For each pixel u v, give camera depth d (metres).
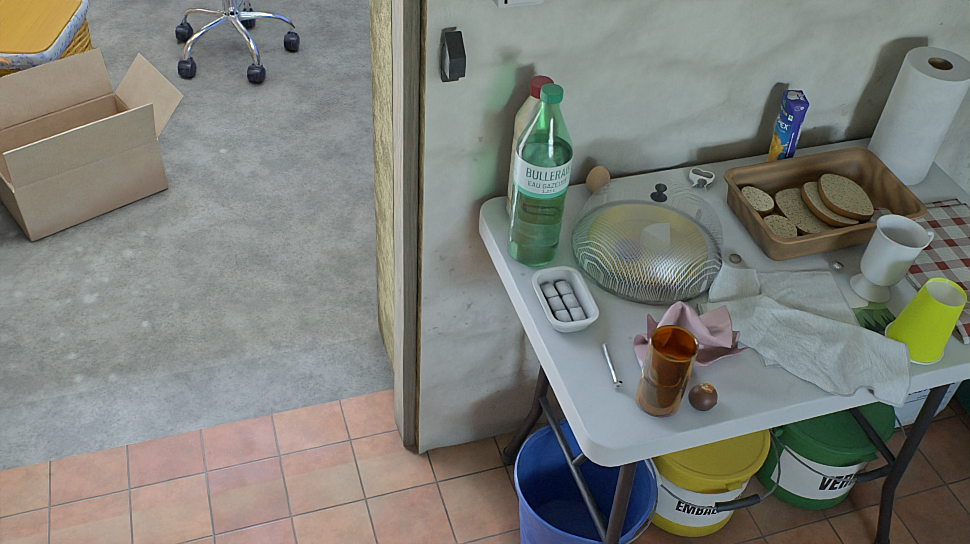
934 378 1.417
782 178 1.683
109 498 1.985
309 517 1.980
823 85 1.722
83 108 2.722
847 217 1.605
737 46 1.597
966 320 1.457
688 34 1.545
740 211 1.615
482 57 1.453
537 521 1.733
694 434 1.304
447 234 1.686
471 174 1.605
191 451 2.082
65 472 2.024
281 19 3.252
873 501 2.094
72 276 2.454
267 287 2.468
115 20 3.405
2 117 2.584
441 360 1.917
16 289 2.409
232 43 3.339
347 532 1.959
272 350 2.310
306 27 3.452
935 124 1.643
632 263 1.530
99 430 2.108
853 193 1.653
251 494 2.012
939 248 1.600
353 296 2.463
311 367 2.278
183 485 2.018
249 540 1.933
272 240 2.601
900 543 2.020
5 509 1.951
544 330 1.416
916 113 1.638
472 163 1.593
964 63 1.631
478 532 1.978
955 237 1.625
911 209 1.606
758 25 1.580
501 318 1.880
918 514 2.076
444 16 1.379
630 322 1.439
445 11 1.375
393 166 1.667
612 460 1.285
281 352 2.307
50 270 2.465
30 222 2.496
